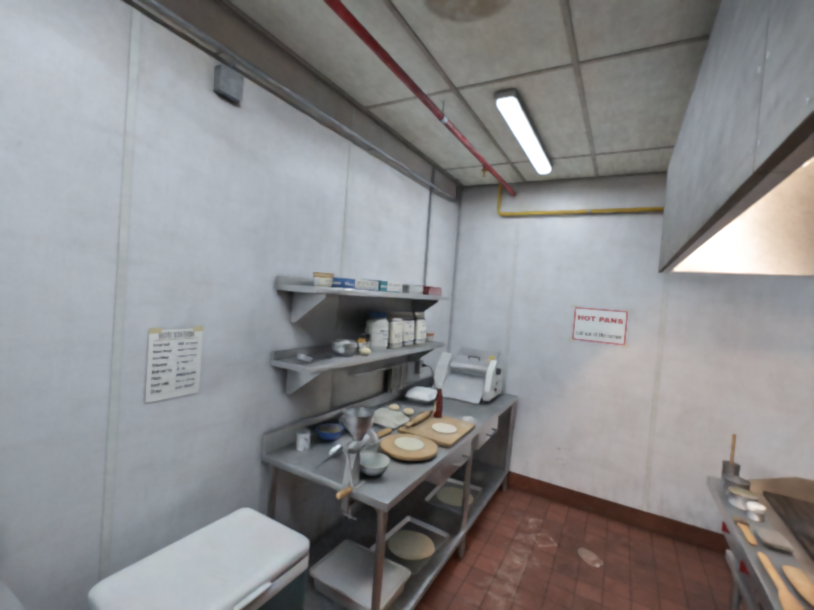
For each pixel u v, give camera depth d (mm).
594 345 3346
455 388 3368
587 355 3372
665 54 1693
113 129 1308
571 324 3440
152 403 1490
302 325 2158
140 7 1345
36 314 1174
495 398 3425
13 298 1127
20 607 982
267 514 1982
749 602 1661
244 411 1865
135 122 1363
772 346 2777
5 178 1093
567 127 2459
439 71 1944
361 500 1662
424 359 3554
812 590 1212
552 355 3515
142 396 1457
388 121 2575
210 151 1611
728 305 2902
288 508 2179
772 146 521
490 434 2907
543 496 3532
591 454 3345
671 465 3062
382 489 1704
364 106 2388
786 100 485
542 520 3161
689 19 1481
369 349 2321
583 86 1987
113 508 1402
